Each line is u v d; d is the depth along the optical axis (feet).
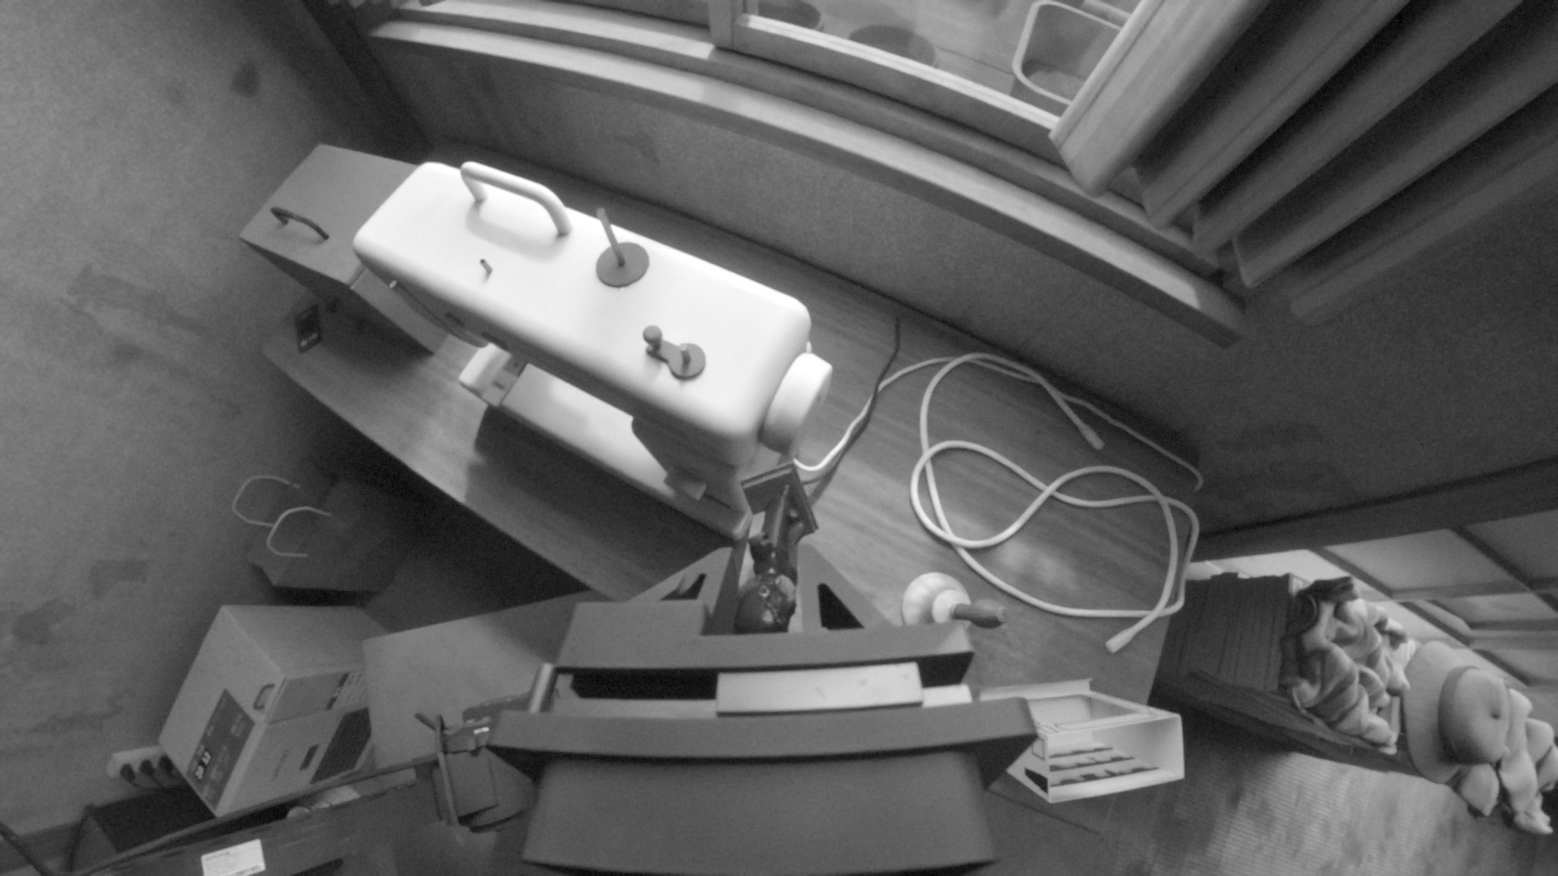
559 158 2.319
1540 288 0.625
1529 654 1.619
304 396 2.920
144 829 2.028
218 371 2.272
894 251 1.876
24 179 1.065
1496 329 0.764
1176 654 2.657
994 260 1.659
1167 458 1.842
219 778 2.072
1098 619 1.630
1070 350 1.852
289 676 2.348
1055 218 1.294
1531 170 0.421
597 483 1.792
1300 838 3.042
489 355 1.701
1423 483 1.270
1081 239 1.270
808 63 1.368
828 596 0.438
